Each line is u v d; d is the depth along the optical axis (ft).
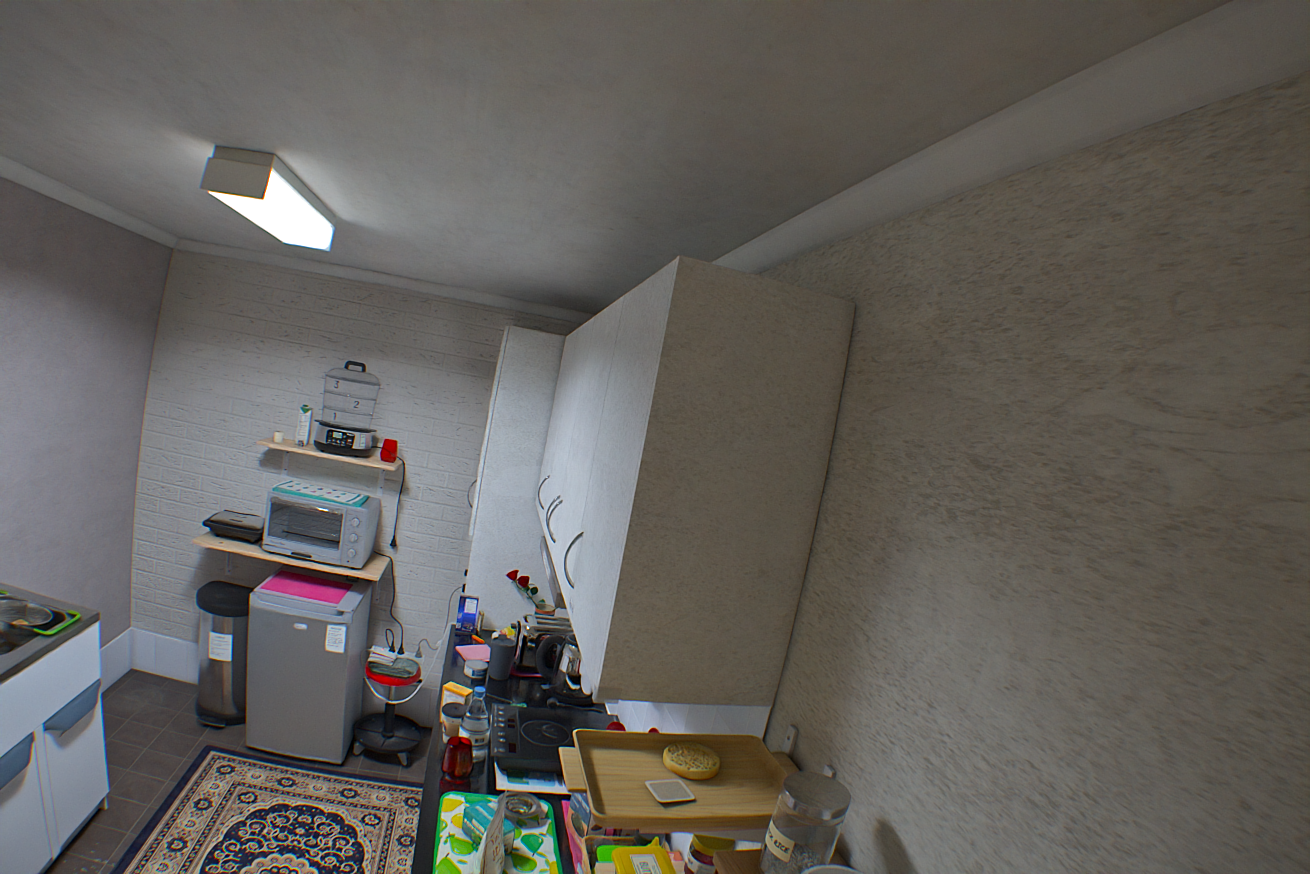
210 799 6.646
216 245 8.940
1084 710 1.551
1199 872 1.040
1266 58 1.139
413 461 10.117
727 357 3.204
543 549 6.375
